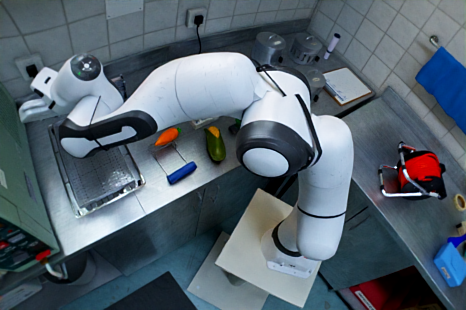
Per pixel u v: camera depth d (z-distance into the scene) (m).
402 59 1.273
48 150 0.803
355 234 1.228
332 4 1.450
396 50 1.277
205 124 1.036
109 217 0.754
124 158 0.821
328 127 0.448
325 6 1.495
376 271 1.197
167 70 0.415
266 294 1.561
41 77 0.489
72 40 0.790
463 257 0.991
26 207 0.514
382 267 1.154
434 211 1.097
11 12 0.596
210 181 0.917
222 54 0.401
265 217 0.996
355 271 1.331
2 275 0.563
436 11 0.997
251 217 0.983
